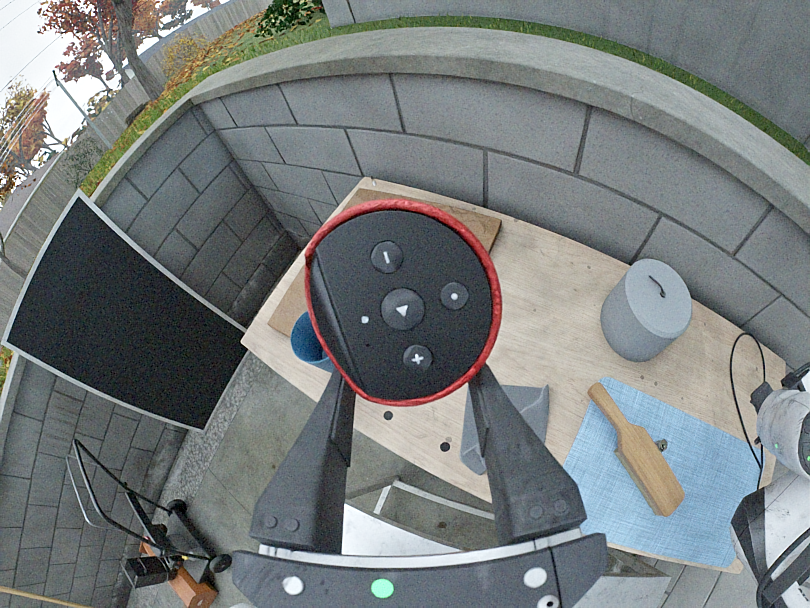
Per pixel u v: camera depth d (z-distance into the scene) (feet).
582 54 1.239
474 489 1.561
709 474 1.172
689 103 0.939
